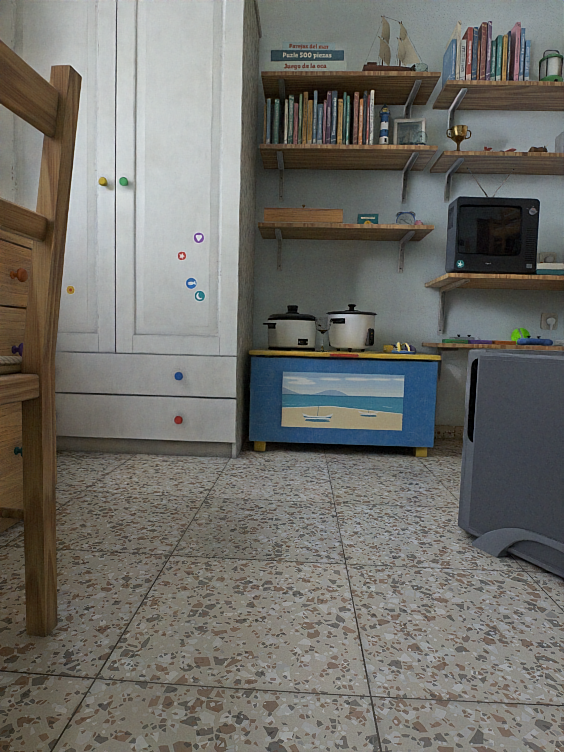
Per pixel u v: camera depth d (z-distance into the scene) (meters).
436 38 2.302
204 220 1.859
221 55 1.807
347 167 2.345
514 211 1.999
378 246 2.404
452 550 1.142
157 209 1.865
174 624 0.820
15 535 1.160
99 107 1.841
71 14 1.817
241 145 1.844
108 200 1.871
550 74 2.133
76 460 1.865
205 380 1.912
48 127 0.680
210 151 1.834
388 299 2.424
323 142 2.145
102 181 1.833
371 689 0.677
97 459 1.889
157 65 1.817
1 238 1.073
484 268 2.013
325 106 2.131
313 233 2.277
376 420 2.036
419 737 0.594
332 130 2.137
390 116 2.346
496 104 2.257
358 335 2.148
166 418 1.935
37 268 0.720
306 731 0.600
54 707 0.626
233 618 0.843
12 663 0.707
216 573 1.004
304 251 2.426
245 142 1.948
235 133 1.822
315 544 1.159
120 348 1.920
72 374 1.940
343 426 2.046
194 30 1.798
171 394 1.925
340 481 1.682
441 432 2.459
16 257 1.133
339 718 0.622
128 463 1.844
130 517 1.299
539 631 0.821
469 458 1.207
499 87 2.104
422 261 2.399
